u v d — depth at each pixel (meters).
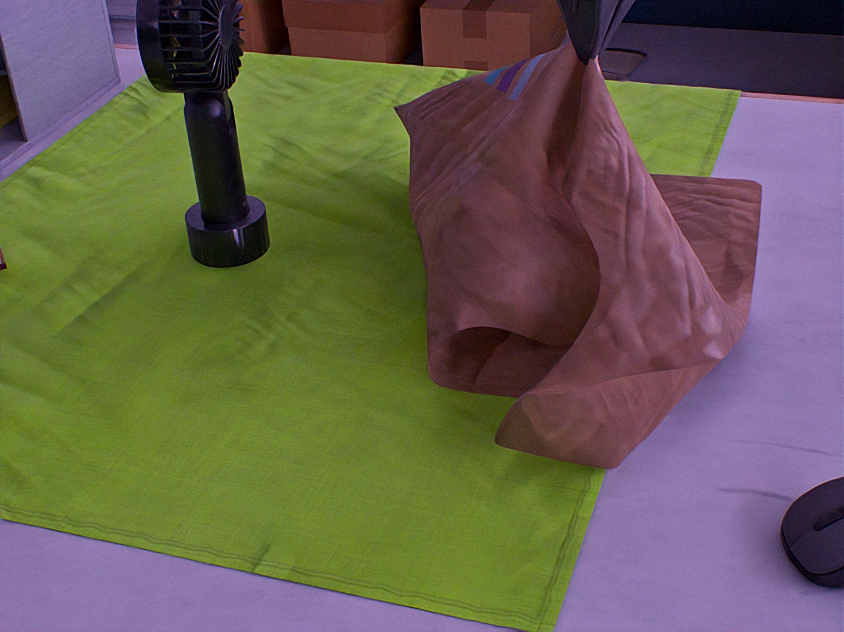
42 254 0.981
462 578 0.661
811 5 2.866
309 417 0.785
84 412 0.804
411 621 0.639
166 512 0.719
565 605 0.642
